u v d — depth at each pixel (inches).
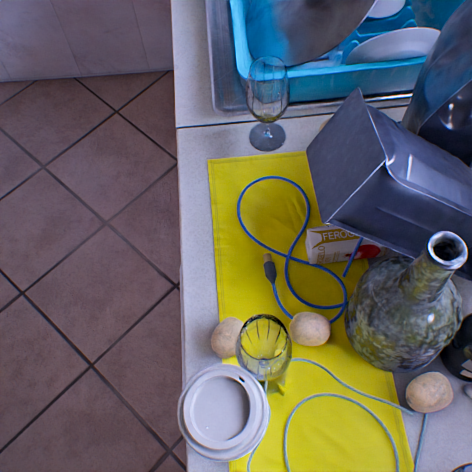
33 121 81.89
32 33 78.31
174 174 76.53
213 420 22.63
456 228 23.42
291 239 30.84
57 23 77.10
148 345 65.46
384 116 23.89
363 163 21.96
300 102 35.17
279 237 30.93
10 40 79.17
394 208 22.56
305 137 34.10
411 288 22.57
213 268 30.31
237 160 33.52
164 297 68.22
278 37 35.29
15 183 77.01
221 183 32.81
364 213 22.70
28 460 60.53
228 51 37.55
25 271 70.74
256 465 25.67
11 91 84.65
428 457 25.58
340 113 25.21
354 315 25.57
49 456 60.57
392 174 21.33
